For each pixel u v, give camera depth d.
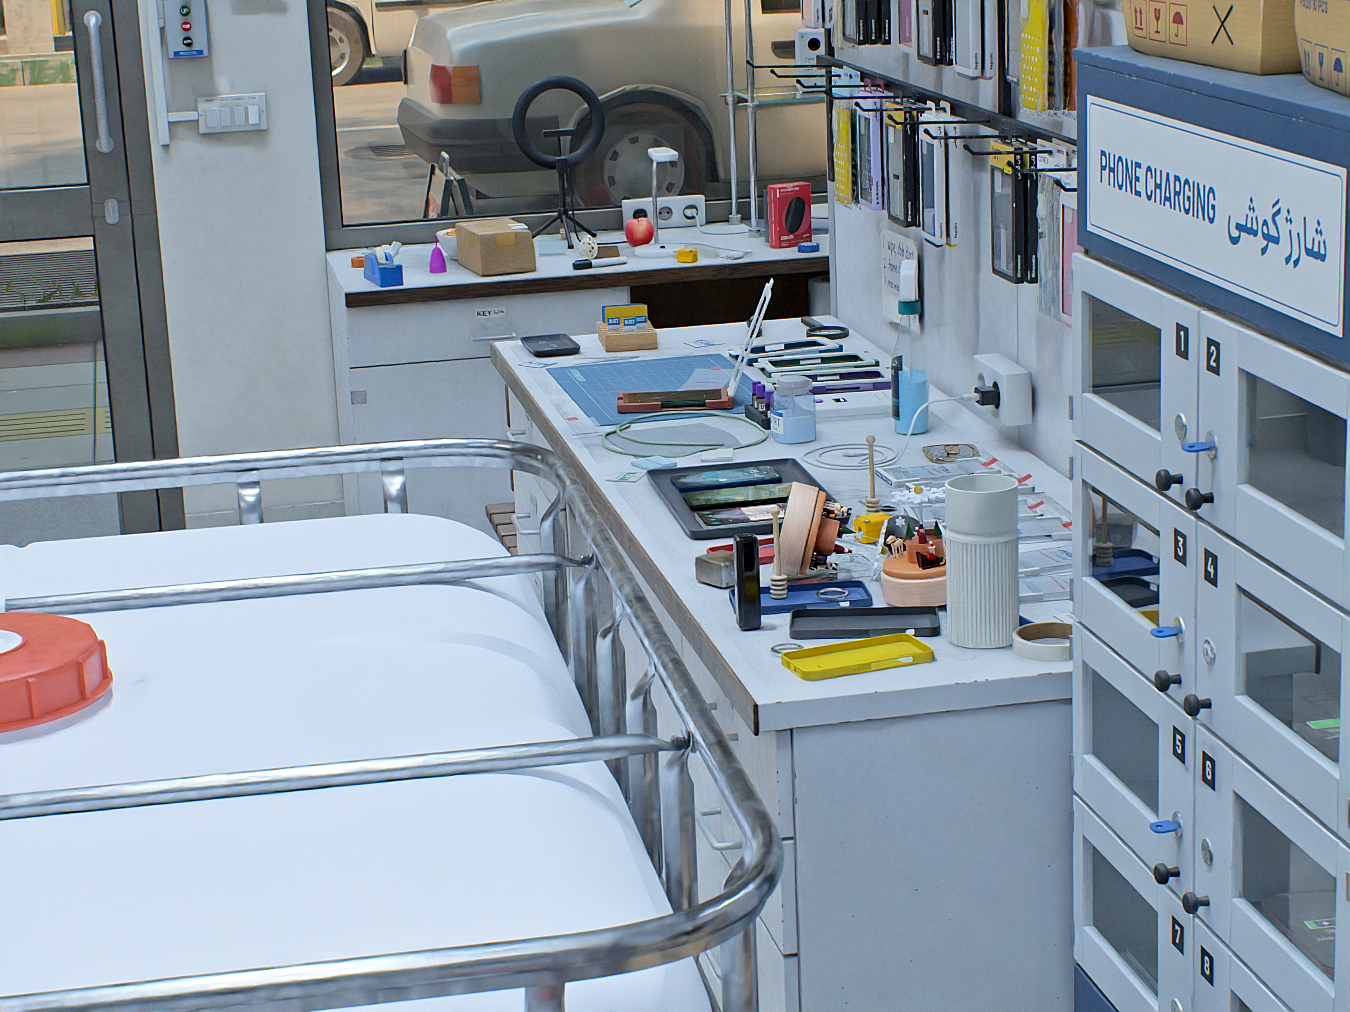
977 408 4.044
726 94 6.777
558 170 6.616
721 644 2.999
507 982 1.507
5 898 1.683
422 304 6.204
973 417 4.007
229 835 1.769
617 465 3.812
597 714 2.381
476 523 6.358
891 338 4.478
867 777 2.852
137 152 6.567
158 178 6.524
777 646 2.968
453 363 6.252
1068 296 3.305
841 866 2.871
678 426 4.025
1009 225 3.583
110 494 6.767
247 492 2.656
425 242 6.765
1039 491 3.573
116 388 6.705
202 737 1.957
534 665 2.213
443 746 1.918
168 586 2.294
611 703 2.209
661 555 3.356
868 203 4.258
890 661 2.911
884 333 4.518
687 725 1.890
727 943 1.691
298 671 2.106
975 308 4.008
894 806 2.867
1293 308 2.142
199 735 1.962
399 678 2.102
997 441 3.857
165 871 1.714
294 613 2.247
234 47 6.484
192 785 1.835
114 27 6.486
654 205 6.478
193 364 6.652
